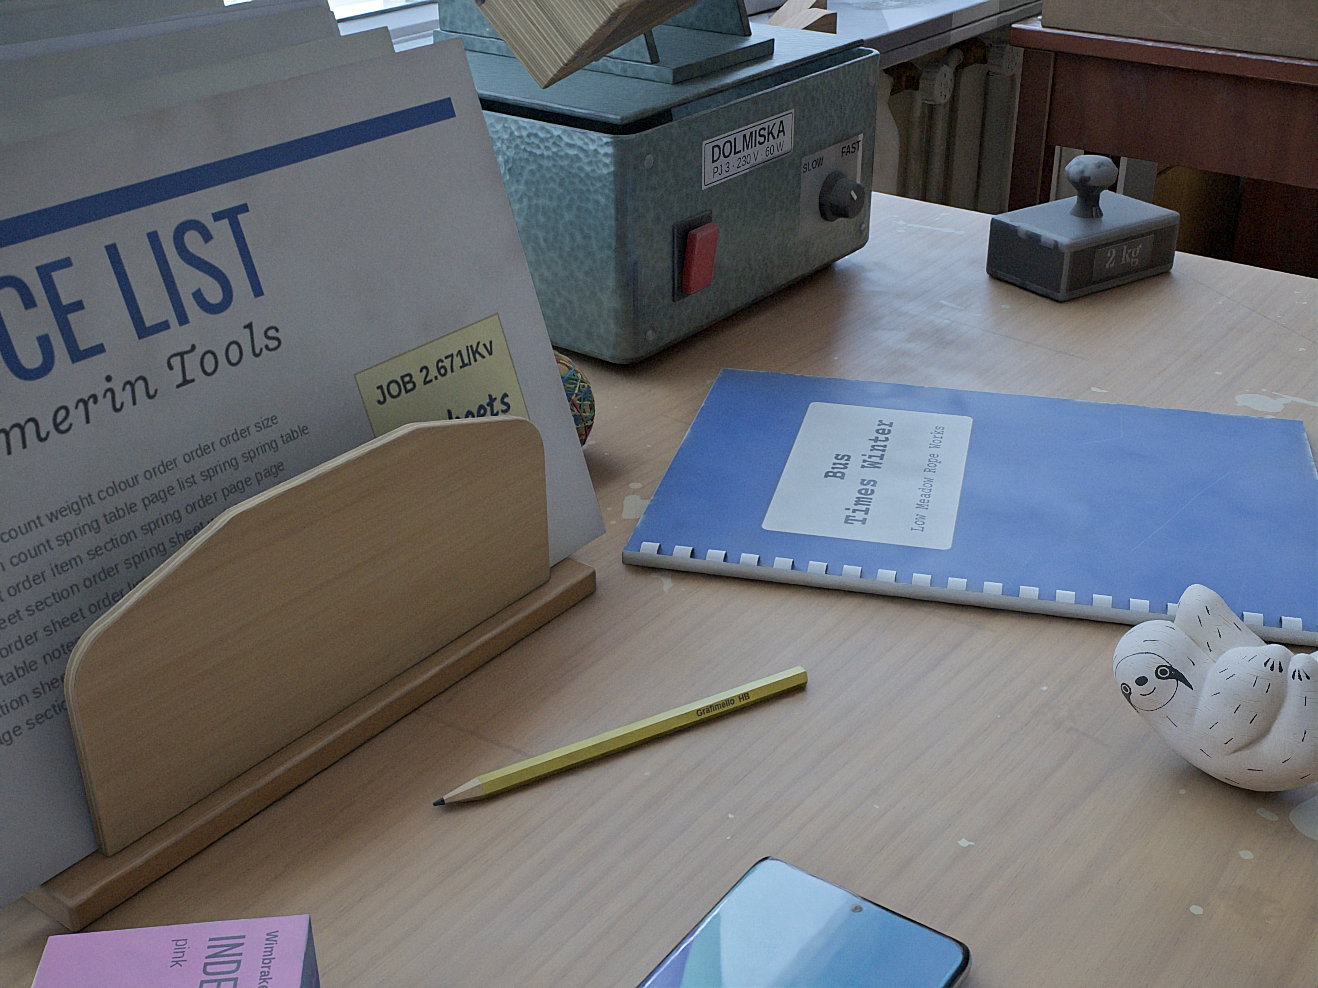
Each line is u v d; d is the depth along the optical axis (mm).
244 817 515
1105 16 1798
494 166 622
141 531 500
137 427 500
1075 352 876
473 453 571
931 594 634
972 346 884
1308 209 2696
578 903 482
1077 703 576
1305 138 1726
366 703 556
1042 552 663
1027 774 538
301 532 511
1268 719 504
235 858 501
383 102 580
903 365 860
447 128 603
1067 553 663
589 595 645
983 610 633
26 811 469
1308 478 724
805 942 452
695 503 704
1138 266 970
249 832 512
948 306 940
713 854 502
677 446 770
